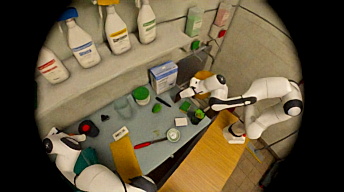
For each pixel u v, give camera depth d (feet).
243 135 3.114
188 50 3.297
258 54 3.967
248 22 3.676
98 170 1.269
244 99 1.922
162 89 3.436
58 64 1.338
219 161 3.108
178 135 2.869
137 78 3.288
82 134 2.256
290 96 1.623
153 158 2.607
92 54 1.552
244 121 2.639
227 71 5.509
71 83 1.504
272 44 3.404
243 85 5.154
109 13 1.371
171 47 2.003
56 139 1.511
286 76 3.477
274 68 3.721
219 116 3.847
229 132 3.265
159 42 2.065
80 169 2.317
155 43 2.044
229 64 5.227
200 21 2.748
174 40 2.121
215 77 2.159
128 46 1.854
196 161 3.096
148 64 3.163
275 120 2.058
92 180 1.153
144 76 3.415
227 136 3.372
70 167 1.539
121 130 2.885
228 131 3.309
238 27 4.057
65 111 2.471
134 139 2.809
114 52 1.786
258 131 2.307
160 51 1.931
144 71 3.262
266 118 2.181
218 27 3.454
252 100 1.876
